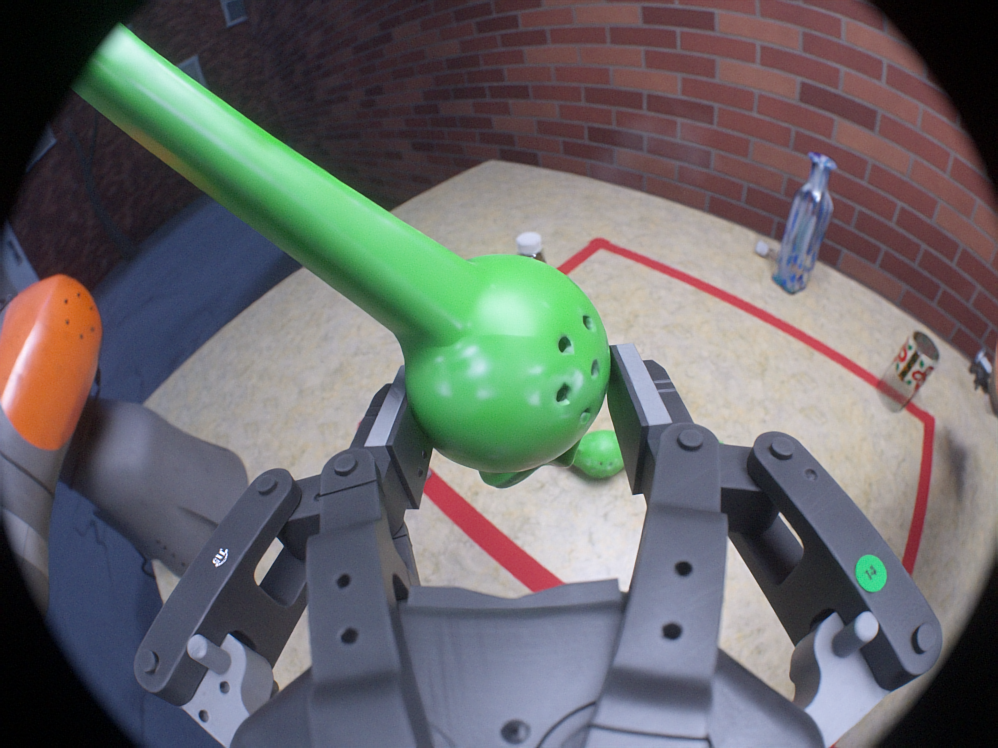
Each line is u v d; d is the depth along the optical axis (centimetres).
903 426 36.6
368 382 58.5
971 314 43.8
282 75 203.3
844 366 45.7
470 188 100.5
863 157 51.7
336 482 7.0
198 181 5.3
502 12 88.1
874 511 31.4
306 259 7.0
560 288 9.0
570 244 74.3
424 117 151.2
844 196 62.4
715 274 63.0
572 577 36.5
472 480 45.6
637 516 39.5
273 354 67.7
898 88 32.0
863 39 30.6
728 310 56.9
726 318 55.8
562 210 84.2
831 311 53.2
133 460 30.6
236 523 6.1
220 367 68.8
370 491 6.8
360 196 6.9
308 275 84.9
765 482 5.9
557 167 126.2
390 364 60.2
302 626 35.2
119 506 28.6
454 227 86.1
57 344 17.9
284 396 59.7
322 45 152.0
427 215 93.2
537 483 44.1
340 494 6.7
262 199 5.7
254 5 152.0
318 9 128.9
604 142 105.8
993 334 38.3
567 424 8.9
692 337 54.4
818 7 33.0
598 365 9.2
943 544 23.7
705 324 55.7
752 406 45.2
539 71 99.9
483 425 8.4
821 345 49.1
